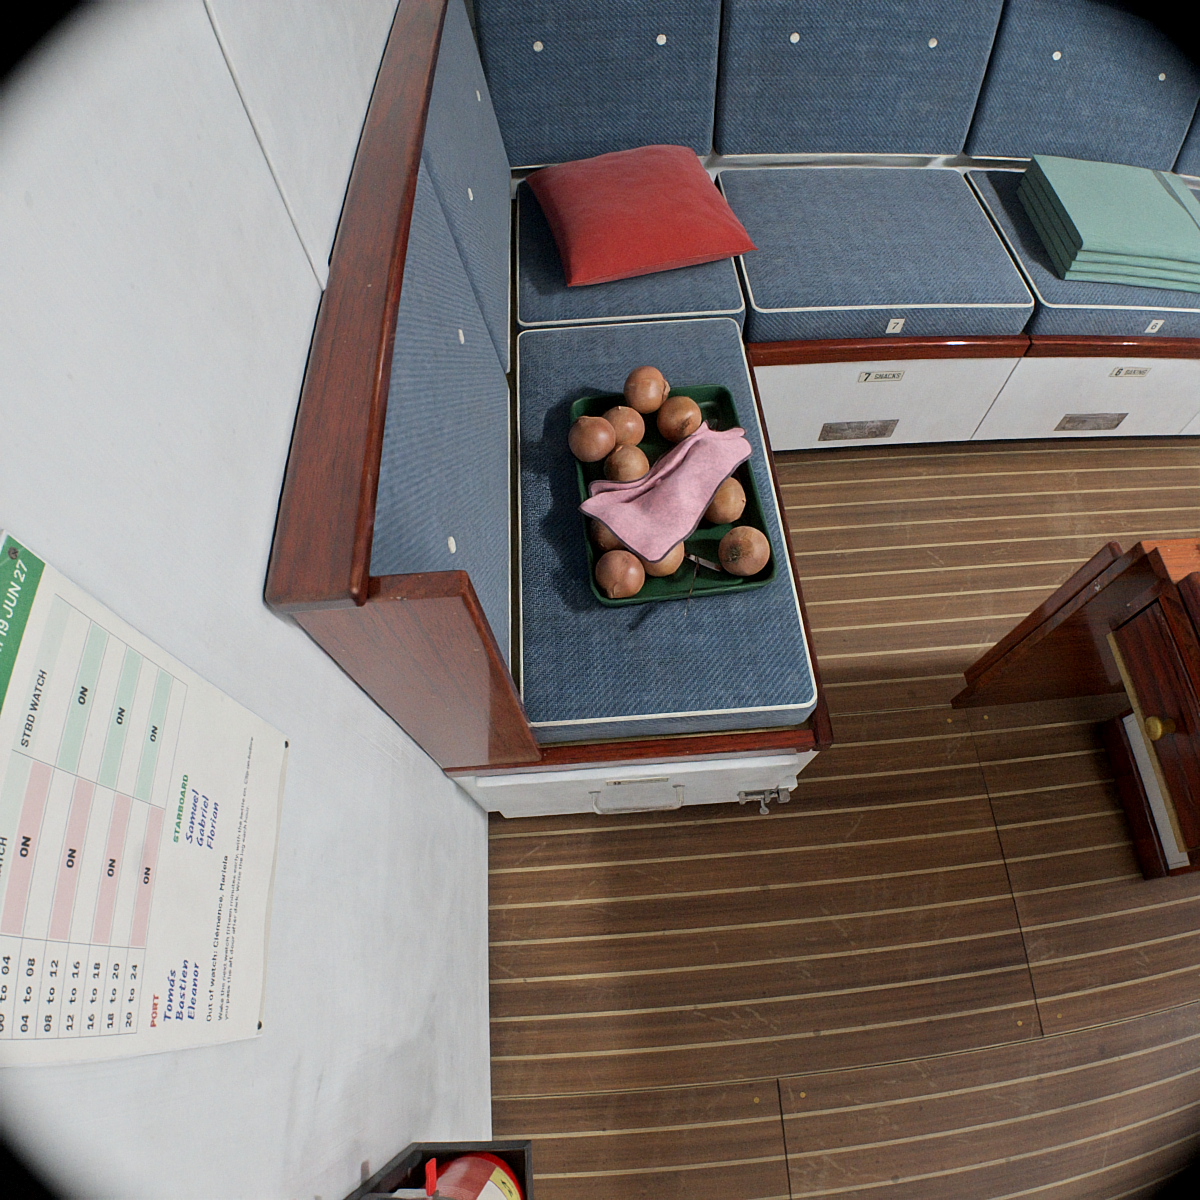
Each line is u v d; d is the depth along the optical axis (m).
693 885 1.300
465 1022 1.029
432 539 0.726
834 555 1.607
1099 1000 1.175
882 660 1.489
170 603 0.396
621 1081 1.156
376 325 0.632
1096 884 1.268
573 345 1.291
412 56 0.879
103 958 0.303
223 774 0.434
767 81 1.391
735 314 1.333
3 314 0.269
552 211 1.357
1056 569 1.577
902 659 1.489
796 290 1.349
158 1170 0.312
